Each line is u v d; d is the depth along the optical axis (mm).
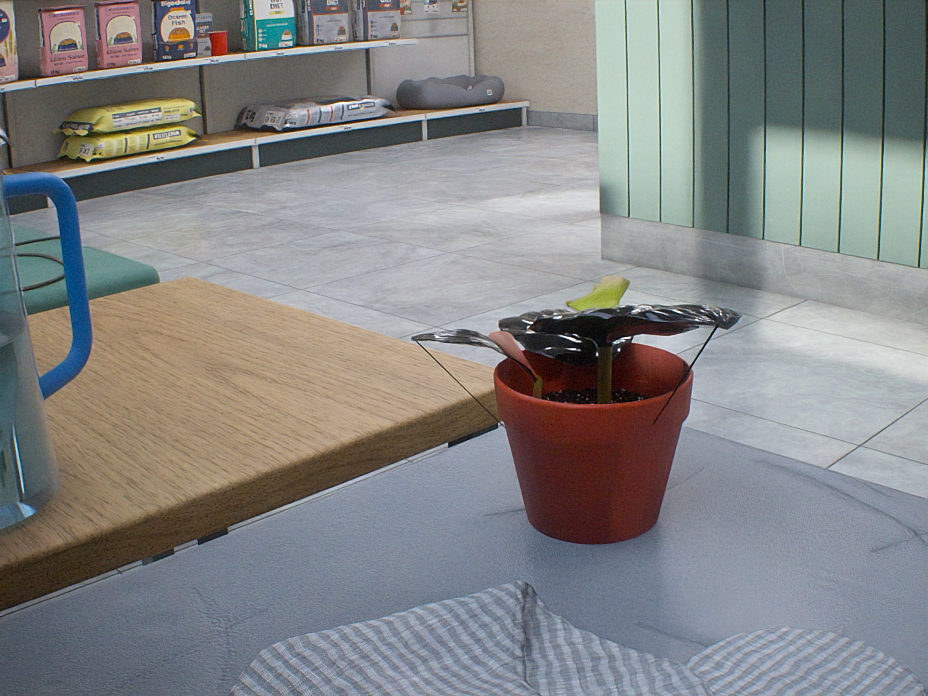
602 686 352
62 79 4073
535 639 383
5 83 3953
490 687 344
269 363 722
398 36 5282
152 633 398
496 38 5957
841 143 2277
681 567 435
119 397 668
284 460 568
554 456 441
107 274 975
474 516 488
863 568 422
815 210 2367
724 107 2478
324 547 464
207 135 4970
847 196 2297
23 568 468
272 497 562
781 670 353
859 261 2323
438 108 5538
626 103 2688
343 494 514
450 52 5972
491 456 551
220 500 539
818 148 2321
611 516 450
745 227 2520
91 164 4255
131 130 4417
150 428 616
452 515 490
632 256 2808
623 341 488
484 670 357
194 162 4580
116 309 871
